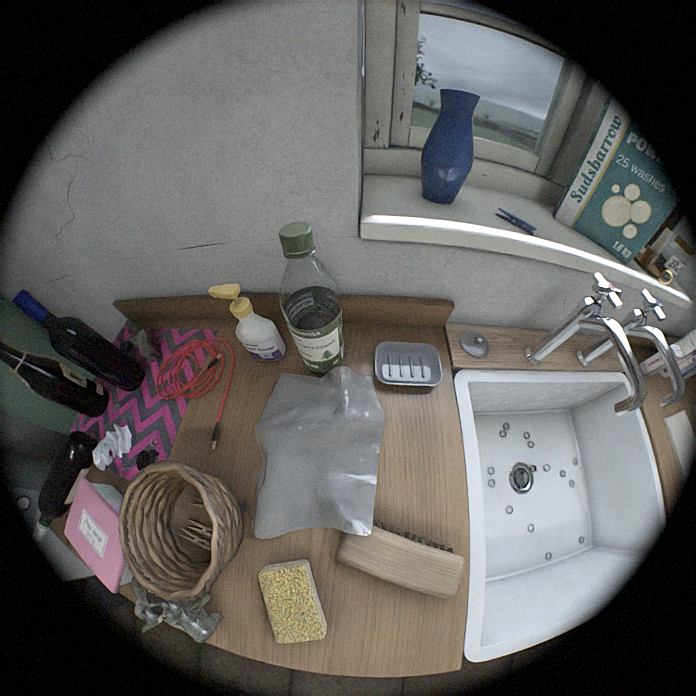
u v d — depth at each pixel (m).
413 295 0.393
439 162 0.245
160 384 0.381
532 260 0.288
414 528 0.249
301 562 0.215
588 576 0.194
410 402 0.353
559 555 0.313
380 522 0.251
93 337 0.264
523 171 0.342
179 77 0.112
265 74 0.128
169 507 0.244
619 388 0.355
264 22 0.083
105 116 0.116
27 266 0.296
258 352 0.372
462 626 0.158
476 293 0.369
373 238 0.287
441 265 0.328
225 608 0.180
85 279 0.373
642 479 0.232
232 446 0.319
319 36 0.099
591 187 0.224
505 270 0.316
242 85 0.135
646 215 0.168
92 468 0.272
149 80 0.104
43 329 0.529
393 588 0.204
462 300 0.389
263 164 0.213
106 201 0.221
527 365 0.379
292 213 0.270
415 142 0.350
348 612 0.187
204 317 0.469
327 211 0.267
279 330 0.447
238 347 0.426
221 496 0.229
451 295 0.382
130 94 0.108
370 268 0.348
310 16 0.082
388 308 0.400
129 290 0.417
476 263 0.315
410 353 0.399
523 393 0.423
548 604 0.175
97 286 0.398
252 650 0.145
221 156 0.201
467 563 0.212
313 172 0.222
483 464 0.483
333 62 0.121
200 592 0.136
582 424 0.465
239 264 0.353
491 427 0.535
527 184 0.350
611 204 0.212
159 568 0.159
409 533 0.241
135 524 0.180
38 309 0.167
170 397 0.356
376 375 0.358
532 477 0.444
